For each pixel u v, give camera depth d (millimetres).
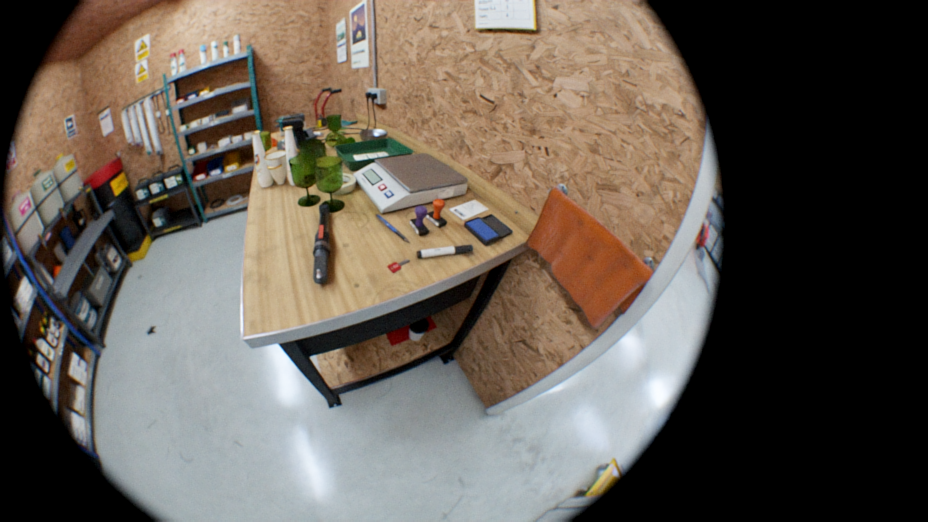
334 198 717
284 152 783
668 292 753
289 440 733
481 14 411
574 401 632
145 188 1708
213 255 1811
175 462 411
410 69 882
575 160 360
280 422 810
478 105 612
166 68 1354
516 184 567
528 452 509
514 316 647
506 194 600
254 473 536
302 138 1007
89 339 702
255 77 1852
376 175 744
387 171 726
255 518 287
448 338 996
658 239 164
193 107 1750
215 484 401
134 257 1669
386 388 984
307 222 620
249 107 1955
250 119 2092
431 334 1025
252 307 401
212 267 1691
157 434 510
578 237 346
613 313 279
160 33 1067
